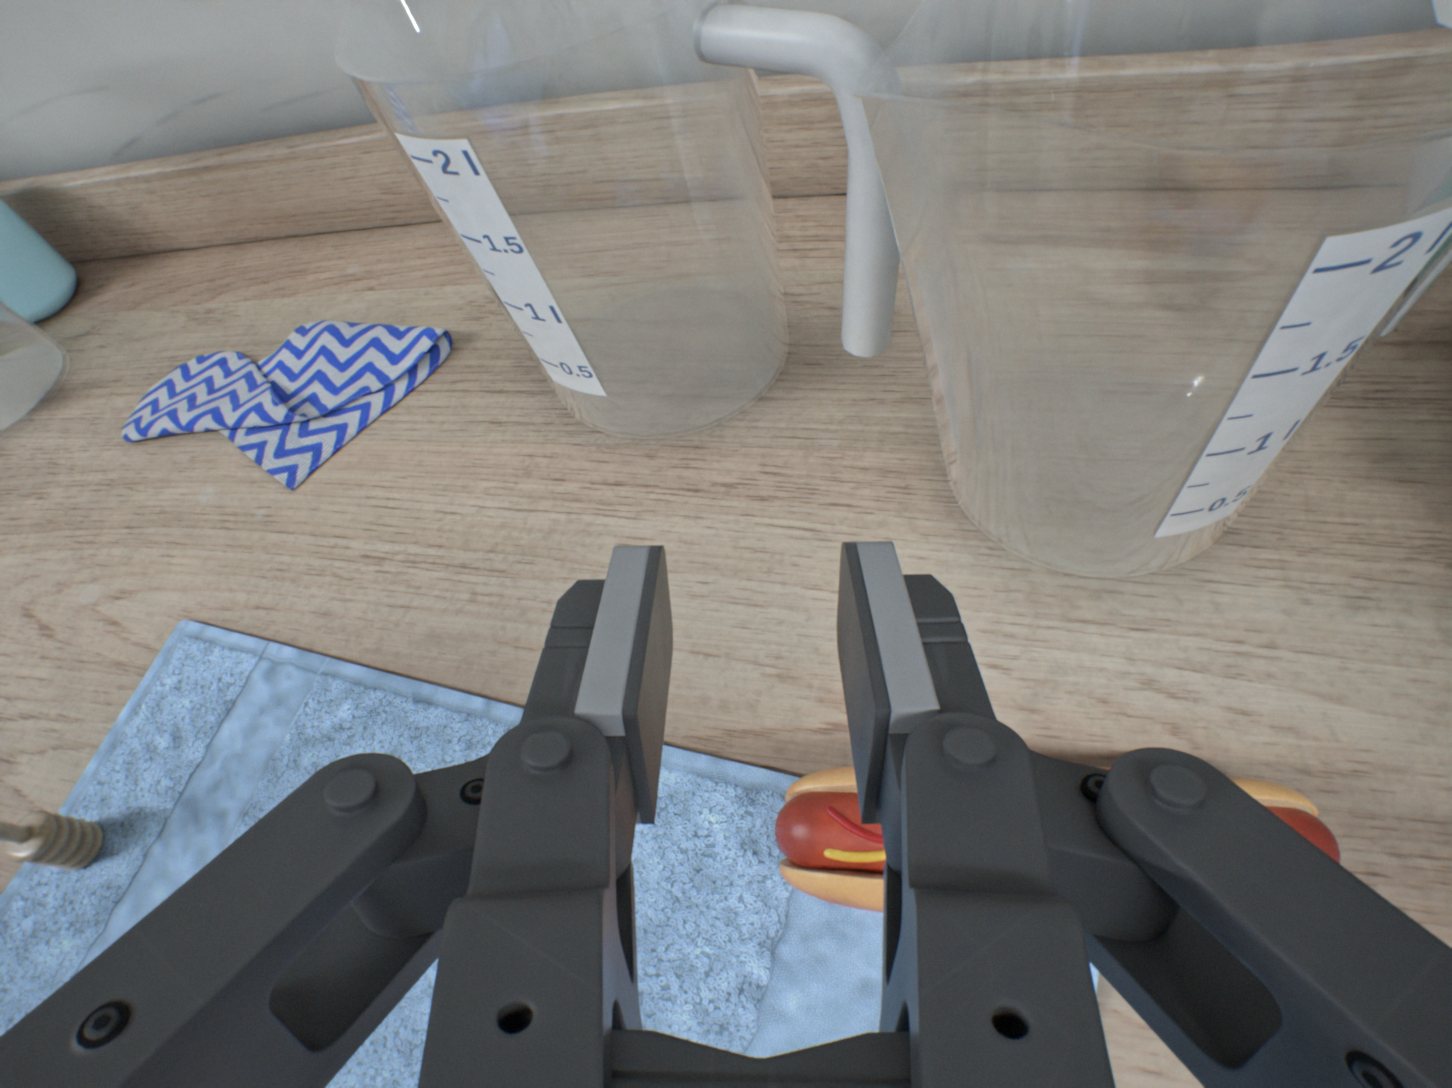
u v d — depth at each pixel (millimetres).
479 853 71
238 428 425
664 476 348
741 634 300
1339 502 279
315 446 402
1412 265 151
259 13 415
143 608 369
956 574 296
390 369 417
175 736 319
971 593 290
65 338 530
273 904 67
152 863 288
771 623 300
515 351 414
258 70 448
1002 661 274
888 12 364
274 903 67
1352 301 156
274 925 65
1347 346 173
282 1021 74
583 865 70
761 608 304
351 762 81
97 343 516
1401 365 306
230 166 482
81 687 349
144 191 512
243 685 326
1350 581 262
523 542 344
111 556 394
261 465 403
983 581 292
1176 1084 198
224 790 300
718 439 354
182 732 319
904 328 369
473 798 82
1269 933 59
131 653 354
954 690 93
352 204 497
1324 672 248
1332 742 236
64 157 533
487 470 371
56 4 429
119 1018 58
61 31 444
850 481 328
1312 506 281
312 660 326
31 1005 266
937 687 93
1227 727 245
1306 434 297
